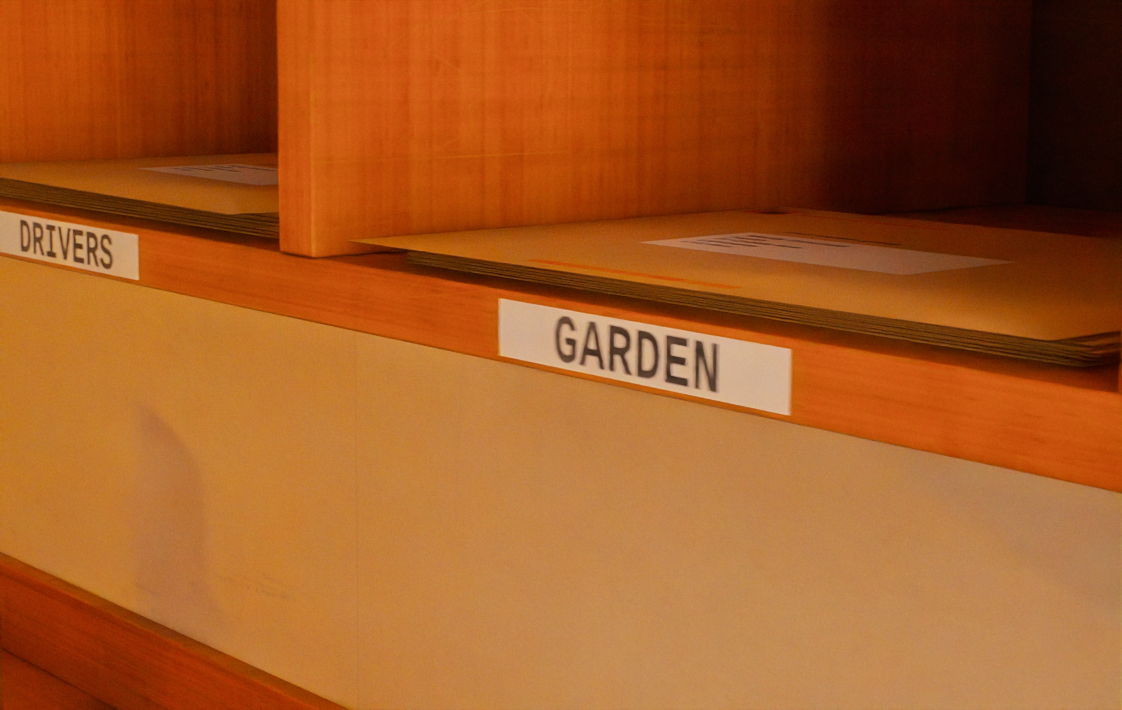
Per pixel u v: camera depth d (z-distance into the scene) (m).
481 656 1.078
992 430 0.421
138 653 1.329
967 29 0.753
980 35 0.758
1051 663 0.800
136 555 1.355
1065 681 0.795
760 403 0.470
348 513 1.161
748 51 0.693
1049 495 0.794
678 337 0.489
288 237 0.612
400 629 1.132
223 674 1.249
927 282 0.504
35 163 0.833
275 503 1.219
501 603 1.061
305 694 1.196
